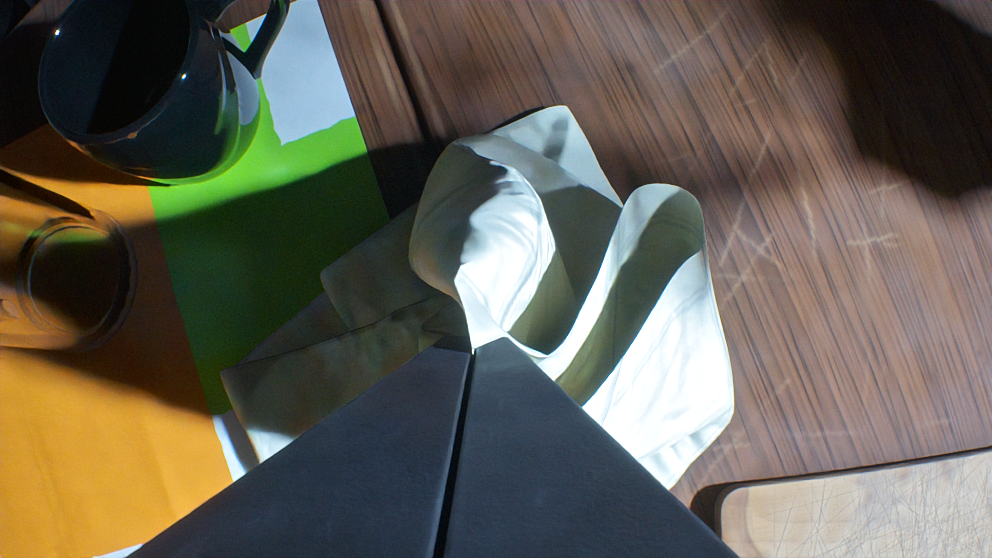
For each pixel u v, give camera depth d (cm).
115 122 36.6
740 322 36.2
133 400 37.6
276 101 39.2
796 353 35.8
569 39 38.7
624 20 38.6
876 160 36.8
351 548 5.3
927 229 36.1
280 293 37.8
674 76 38.0
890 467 33.6
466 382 10.4
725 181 37.2
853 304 35.9
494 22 39.1
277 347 37.1
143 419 37.4
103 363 38.0
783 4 38.2
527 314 19.8
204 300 38.0
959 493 32.9
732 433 35.6
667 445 30.1
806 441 35.2
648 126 37.8
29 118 40.5
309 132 38.8
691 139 37.6
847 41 37.7
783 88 37.6
